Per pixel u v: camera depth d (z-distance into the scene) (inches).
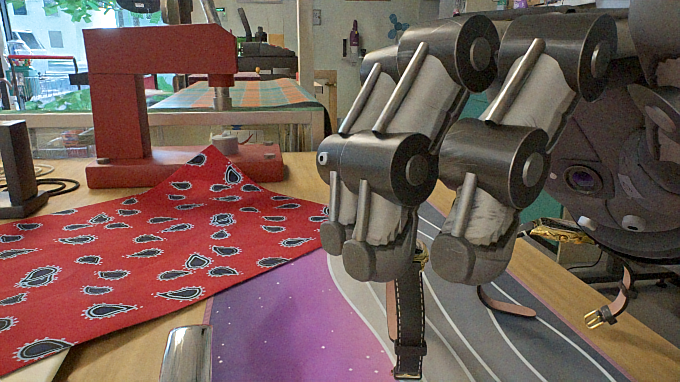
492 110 2.84
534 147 2.75
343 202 3.87
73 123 30.96
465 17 3.29
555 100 2.92
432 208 20.69
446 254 2.86
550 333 11.63
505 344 11.17
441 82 3.32
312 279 14.24
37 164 27.90
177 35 23.33
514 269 15.10
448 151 2.92
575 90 2.94
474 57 3.33
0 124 18.94
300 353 10.78
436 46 3.34
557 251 104.33
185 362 6.39
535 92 2.89
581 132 5.27
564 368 10.37
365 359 10.58
